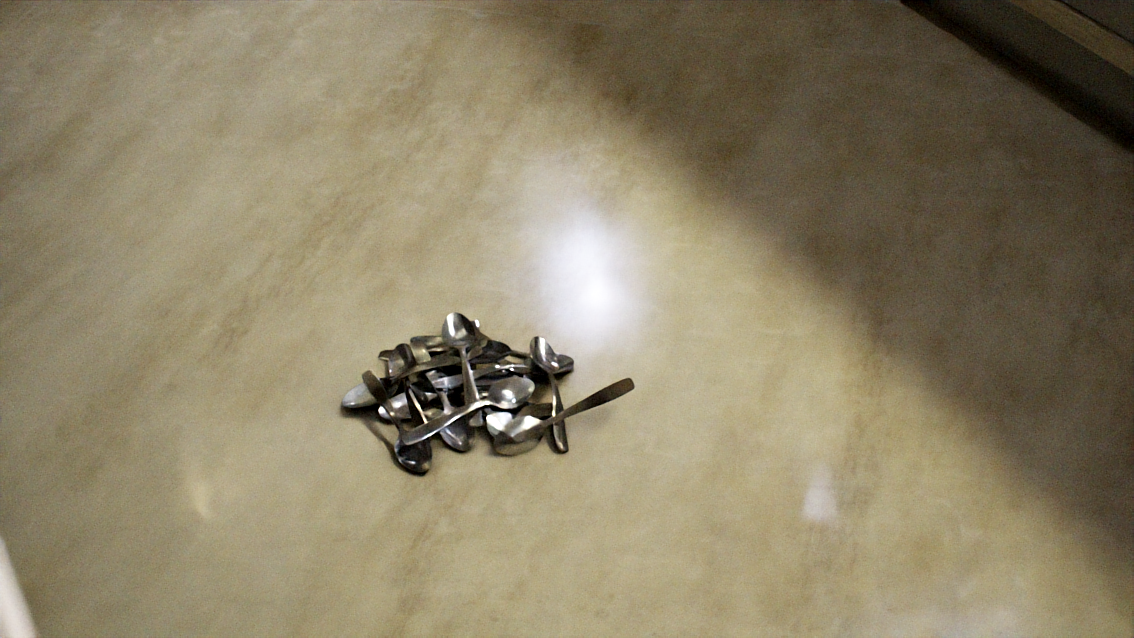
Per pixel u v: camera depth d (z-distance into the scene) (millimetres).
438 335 1737
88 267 1857
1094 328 1697
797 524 1505
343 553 1503
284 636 1431
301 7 2303
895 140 1980
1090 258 1787
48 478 1597
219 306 1792
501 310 1764
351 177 1972
